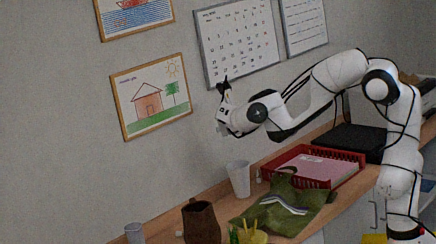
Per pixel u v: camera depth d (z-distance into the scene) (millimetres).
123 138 1898
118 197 1911
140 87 1912
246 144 2327
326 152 2439
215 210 2133
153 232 2012
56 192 1740
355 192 2052
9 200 1625
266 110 1724
